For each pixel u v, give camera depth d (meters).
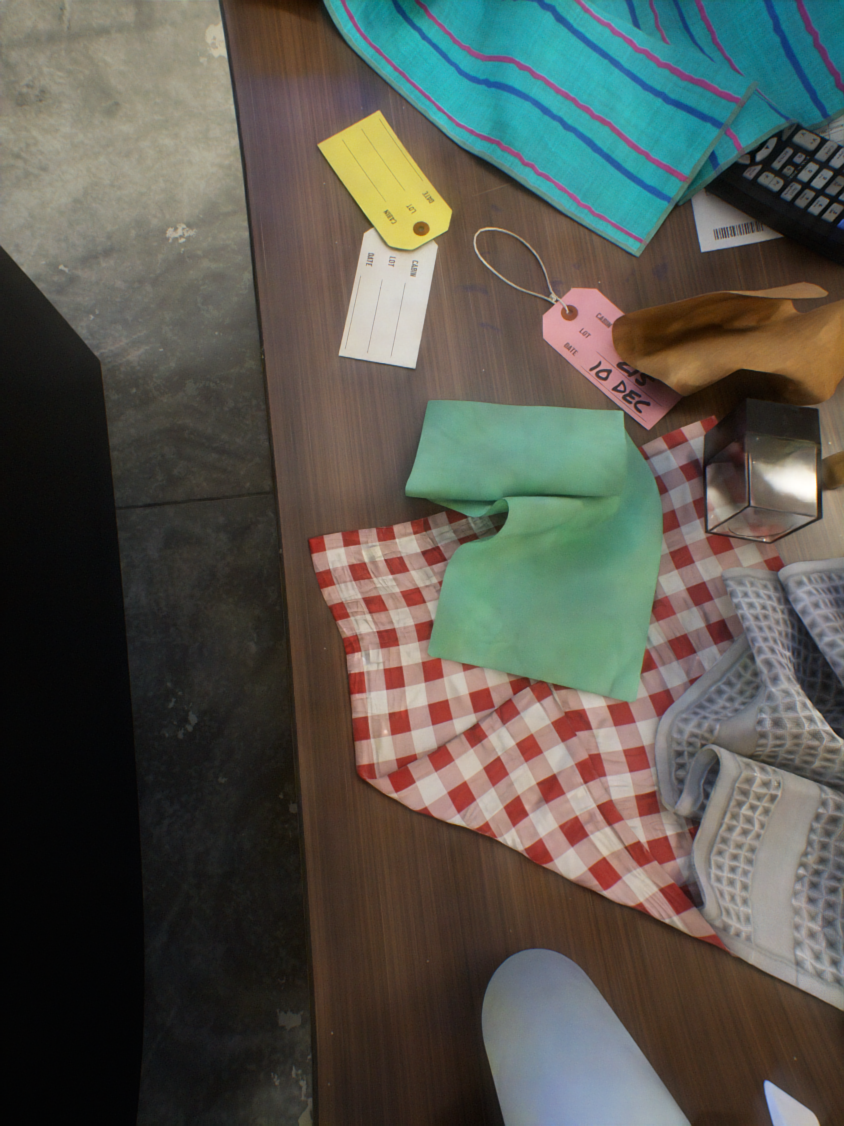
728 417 0.441
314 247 0.507
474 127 0.527
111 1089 0.947
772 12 0.547
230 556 1.212
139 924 1.050
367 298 0.497
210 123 1.432
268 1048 1.031
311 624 0.438
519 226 0.514
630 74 0.508
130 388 1.289
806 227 0.494
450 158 0.527
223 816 1.105
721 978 0.393
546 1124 0.263
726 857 0.402
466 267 0.505
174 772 1.121
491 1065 0.341
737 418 0.429
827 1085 0.386
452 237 0.511
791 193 0.493
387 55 0.545
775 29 0.544
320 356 0.486
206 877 1.083
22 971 0.770
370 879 0.402
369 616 0.439
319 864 0.403
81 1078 0.879
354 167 0.522
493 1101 0.378
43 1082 0.811
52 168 1.396
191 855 1.091
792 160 0.500
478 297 0.499
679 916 0.392
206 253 1.362
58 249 1.356
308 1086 1.022
